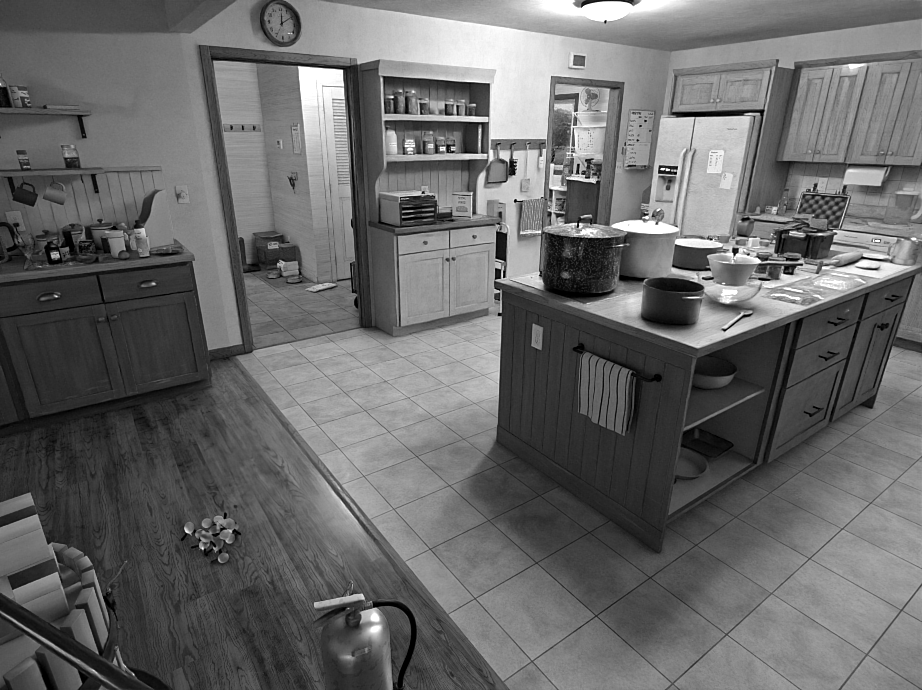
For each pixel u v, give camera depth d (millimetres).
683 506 2259
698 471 2487
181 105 3421
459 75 4151
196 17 2869
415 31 4158
